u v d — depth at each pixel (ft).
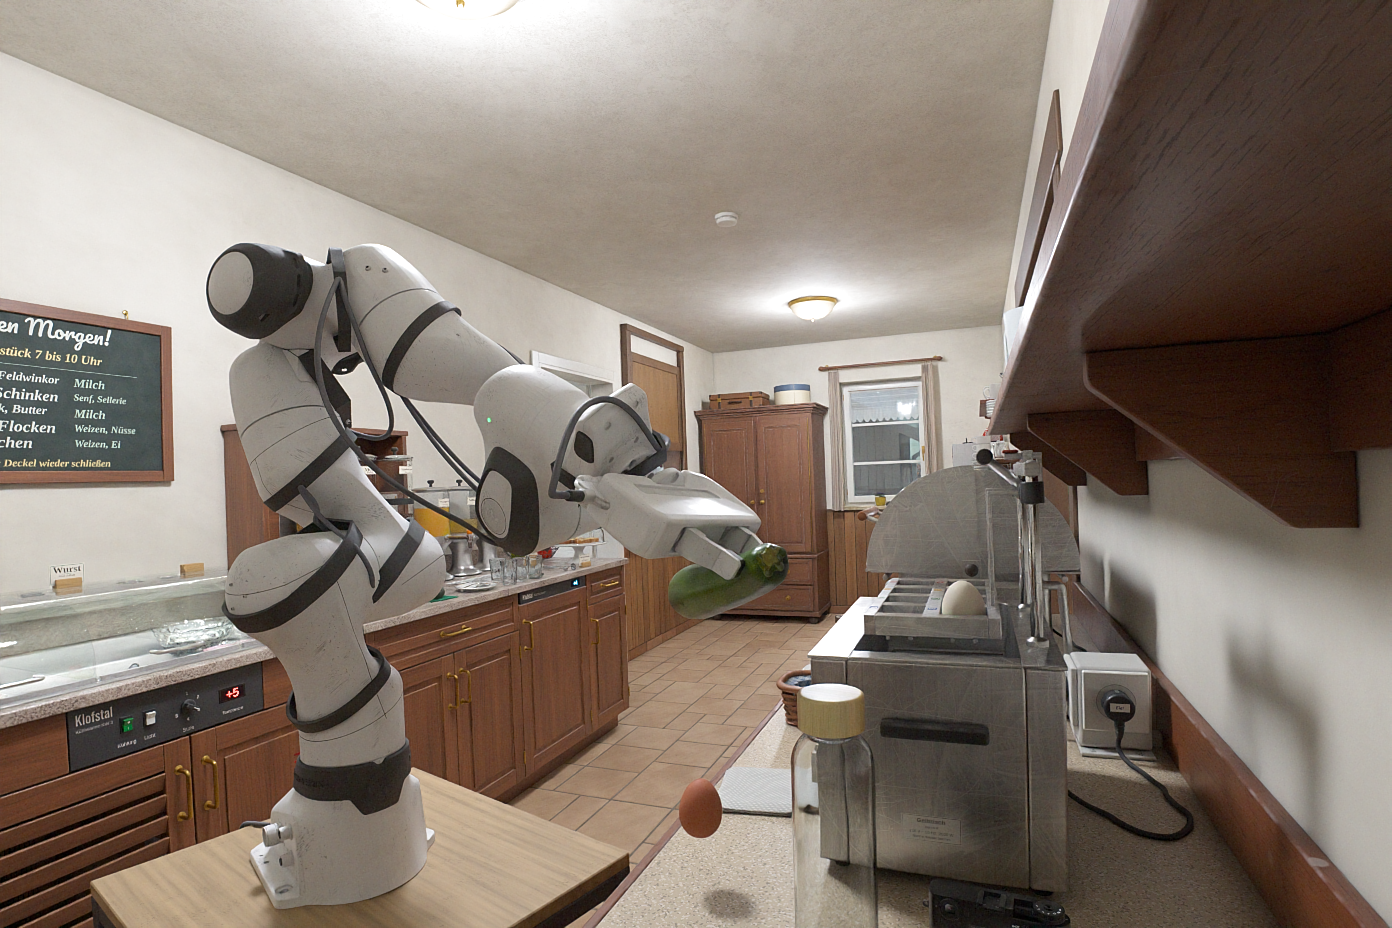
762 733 3.705
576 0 5.917
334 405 2.753
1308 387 1.636
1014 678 2.150
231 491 7.916
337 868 2.402
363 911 2.338
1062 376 2.312
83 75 6.493
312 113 7.500
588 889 2.522
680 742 11.622
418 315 2.424
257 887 2.486
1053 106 6.198
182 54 6.306
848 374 21.814
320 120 7.656
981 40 6.651
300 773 2.463
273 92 7.045
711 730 12.128
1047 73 6.841
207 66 6.521
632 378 17.579
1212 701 2.728
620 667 12.274
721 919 2.127
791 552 20.661
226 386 8.023
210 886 2.491
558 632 10.488
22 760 4.430
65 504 6.469
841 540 21.885
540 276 13.981
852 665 2.329
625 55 6.748
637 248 12.520
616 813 9.167
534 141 8.411
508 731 9.281
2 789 4.316
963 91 7.579
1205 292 1.208
